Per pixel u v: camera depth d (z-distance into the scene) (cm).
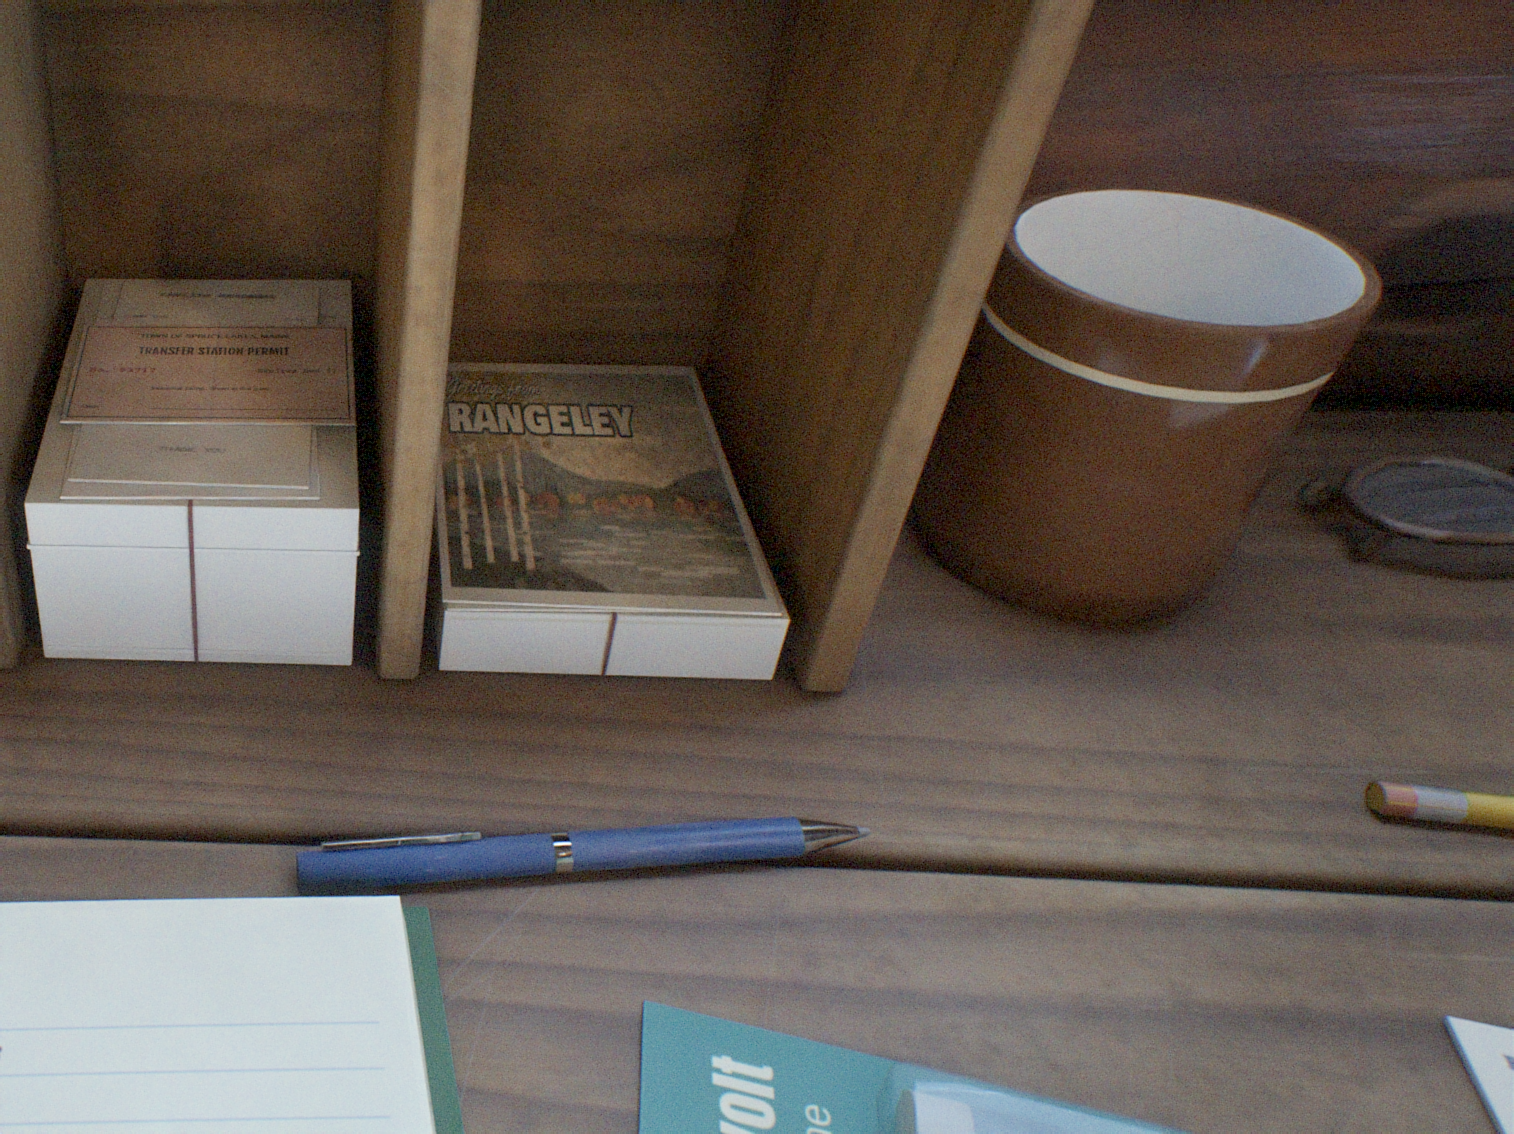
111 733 37.5
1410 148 43.8
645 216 44.4
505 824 34.6
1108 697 37.5
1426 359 49.2
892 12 33.1
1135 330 34.6
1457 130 43.5
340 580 37.3
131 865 33.9
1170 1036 29.8
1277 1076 29.1
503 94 42.3
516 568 38.6
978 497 39.8
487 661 38.6
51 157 43.4
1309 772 35.4
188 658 39.5
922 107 31.3
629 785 35.5
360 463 47.1
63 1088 28.0
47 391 43.3
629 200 44.1
